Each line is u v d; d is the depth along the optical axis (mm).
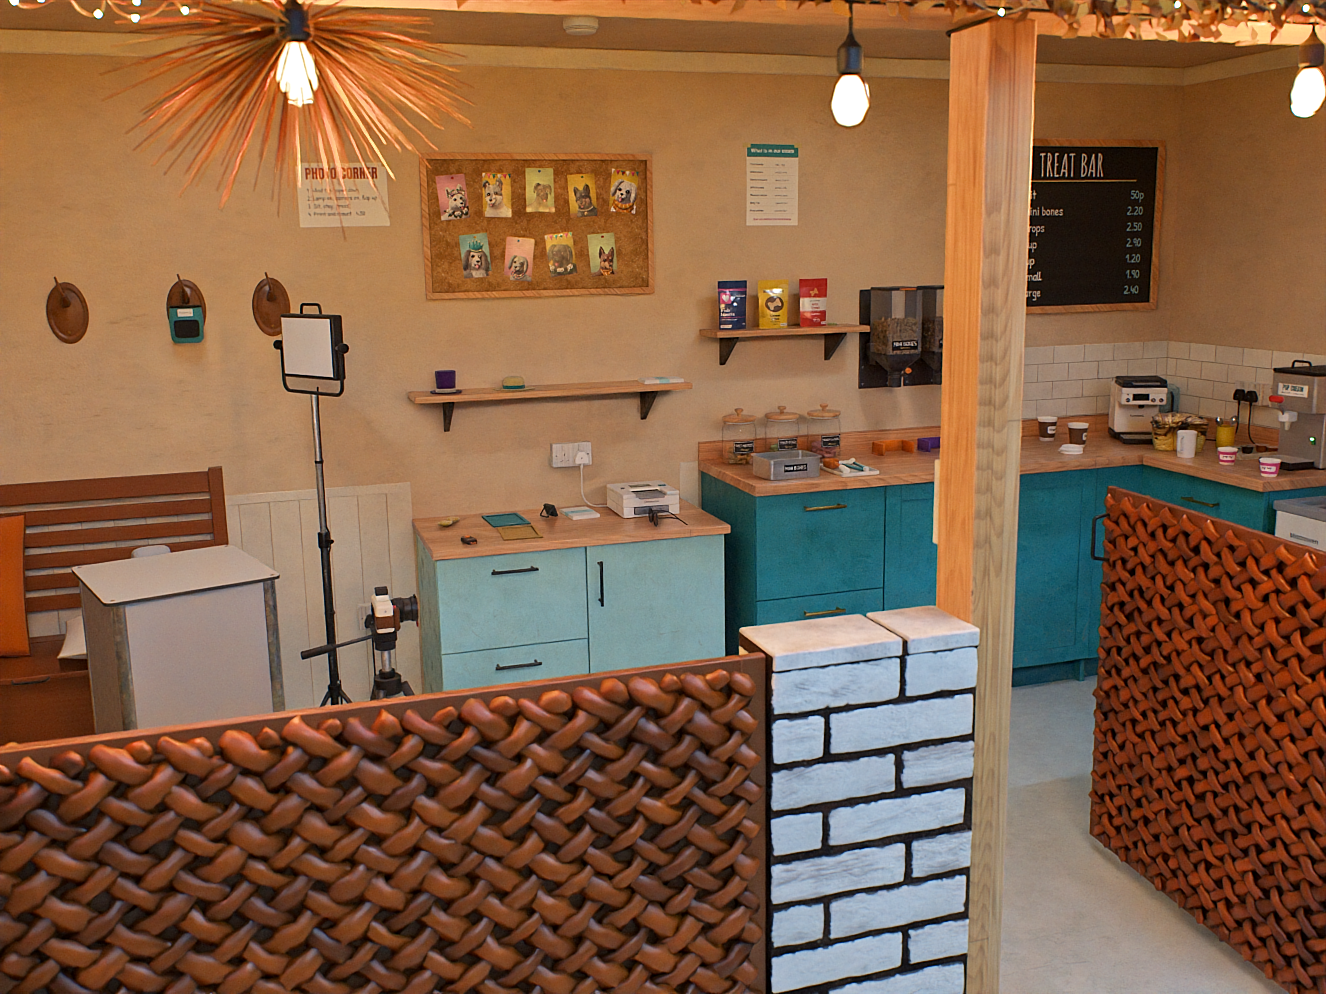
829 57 4644
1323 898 2642
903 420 5035
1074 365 5236
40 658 3900
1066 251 5119
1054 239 5091
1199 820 3072
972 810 2106
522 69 4324
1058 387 5230
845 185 4777
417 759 1760
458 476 4504
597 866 1872
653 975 1960
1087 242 5142
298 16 1465
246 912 1718
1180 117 5194
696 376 4723
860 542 4439
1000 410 1985
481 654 4111
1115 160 5116
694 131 4554
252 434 4255
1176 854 3134
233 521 4282
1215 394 5122
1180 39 1743
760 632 2006
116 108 3952
